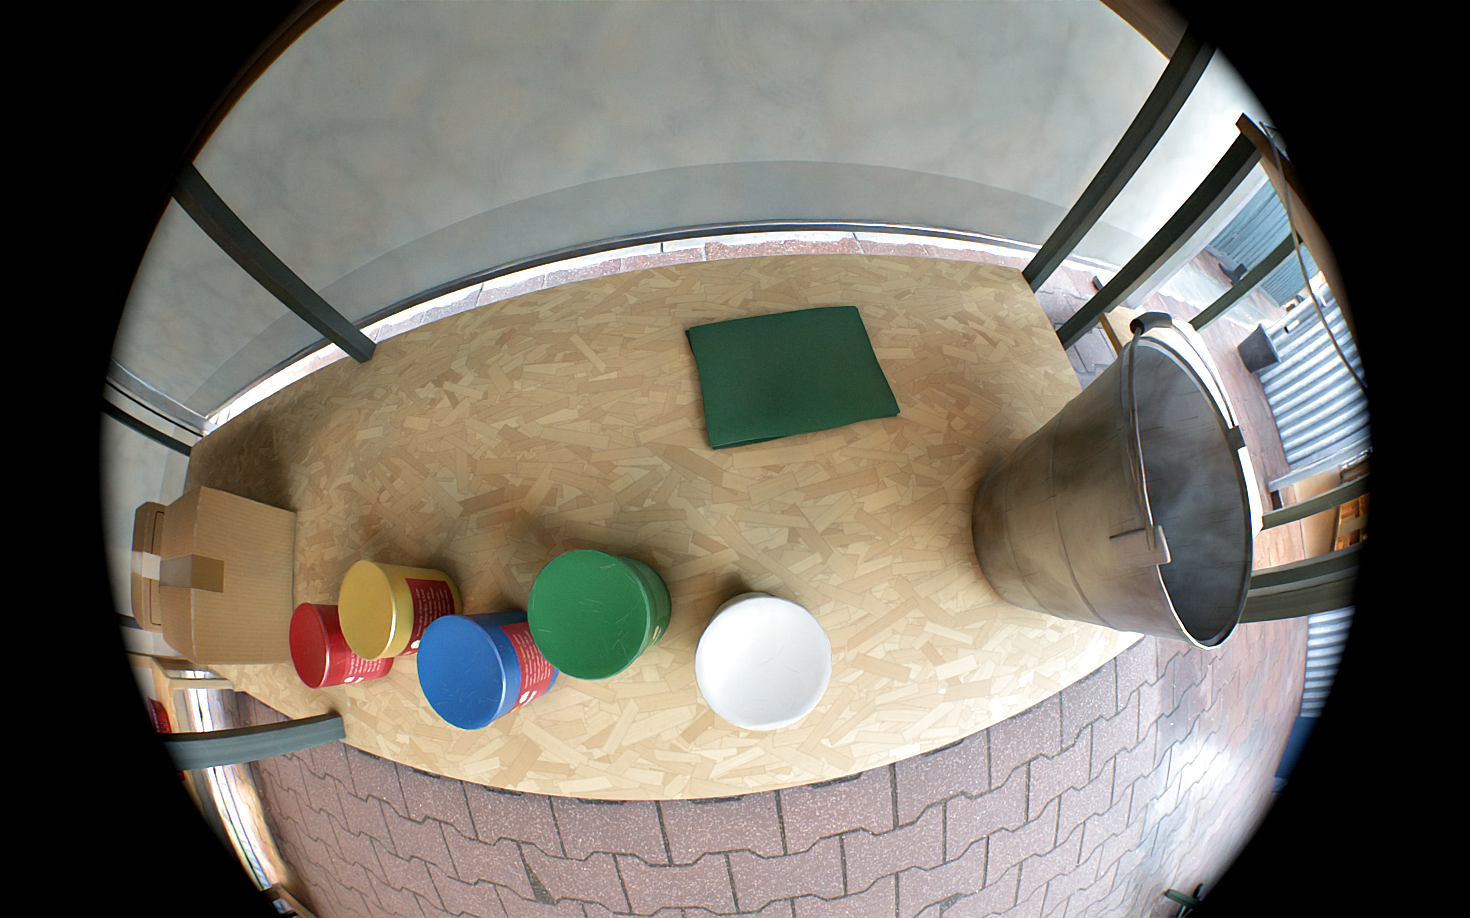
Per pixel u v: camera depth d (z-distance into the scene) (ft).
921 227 2.069
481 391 1.425
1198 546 0.632
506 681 0.776
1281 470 2.069
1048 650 1.081
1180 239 0.802
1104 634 1.078
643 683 1.087
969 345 1.510
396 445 1.347
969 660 1.093
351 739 0.893
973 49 0.884
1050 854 1.165
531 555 1.213
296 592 1.089
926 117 1.323
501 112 1.062
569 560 0.865
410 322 2.487
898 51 0.989
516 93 1.001
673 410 1.388
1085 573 0.662
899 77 1.124
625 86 1.120
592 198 1.693
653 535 1.243
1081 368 2.362
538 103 1.087
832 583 1.194
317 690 0.943
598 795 0.946
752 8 0.836
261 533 0.950
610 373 1.441
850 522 1.258
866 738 1.021
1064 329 1.771
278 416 1.423
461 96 0.906
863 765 0.988
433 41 0.600
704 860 1.361
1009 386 1.446
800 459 1.329
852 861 1.339
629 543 1.234
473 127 1.077
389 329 2.477
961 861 1.266
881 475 1.311
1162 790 1.125
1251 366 2.575
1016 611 1.140
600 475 1.308
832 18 0.874
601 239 1.987
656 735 1.030
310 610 0.764
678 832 1.425
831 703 1.066
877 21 0.859
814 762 0.999
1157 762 1.251
